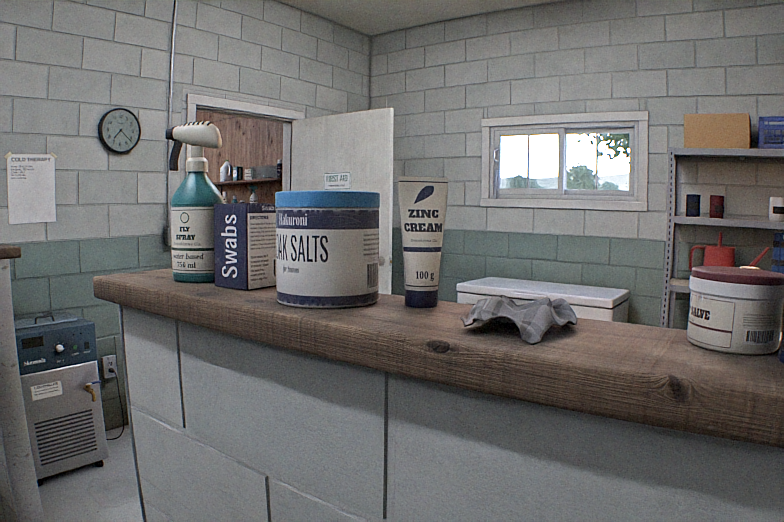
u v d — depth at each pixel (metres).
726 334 0.405
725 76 3.082
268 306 0.621
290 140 4.208
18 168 2.536
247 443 0.721
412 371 0.485
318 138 3.991
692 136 2.982
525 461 0.473
